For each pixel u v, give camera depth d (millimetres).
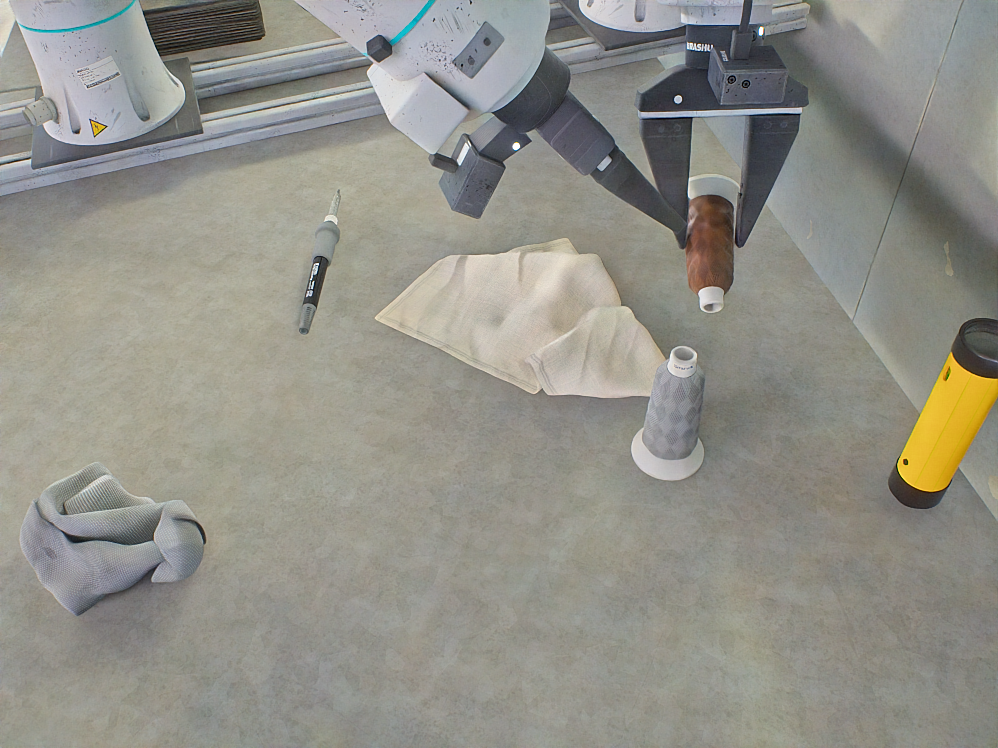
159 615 598
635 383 710
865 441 677
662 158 659
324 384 741
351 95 1011
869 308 1202
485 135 588
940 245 1027
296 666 570
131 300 826
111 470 687
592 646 571
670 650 567
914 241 1075
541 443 689
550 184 927
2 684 568
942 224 1017
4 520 658
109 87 926
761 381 724
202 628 591
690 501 646
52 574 611
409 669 565
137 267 859
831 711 536
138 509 624
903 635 567
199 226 901
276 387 741
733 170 932
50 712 554
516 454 682
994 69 889
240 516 652
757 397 713
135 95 949
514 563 616
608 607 590
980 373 524
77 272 858
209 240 884
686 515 638
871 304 1195
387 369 751
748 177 667
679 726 533
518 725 538
